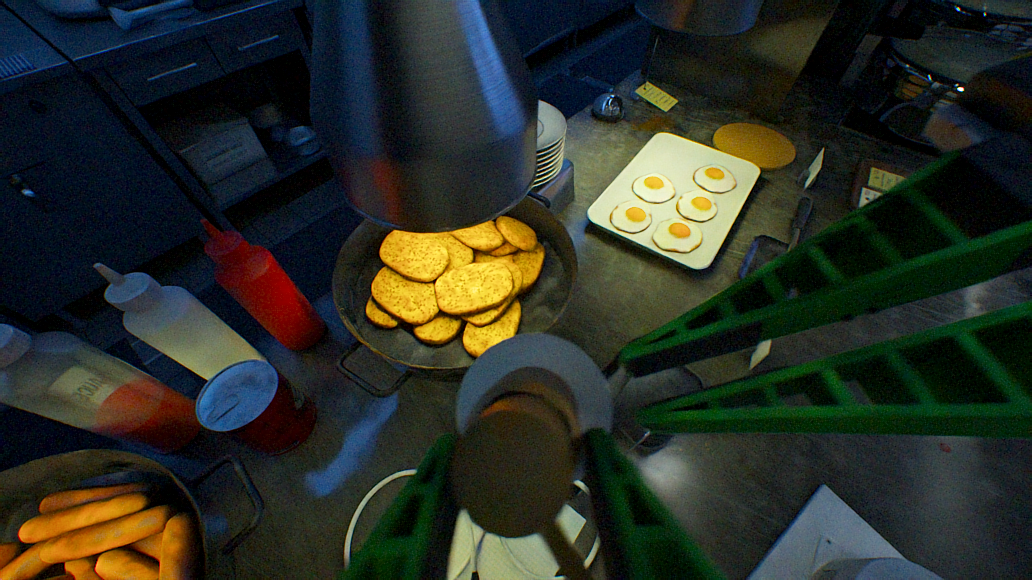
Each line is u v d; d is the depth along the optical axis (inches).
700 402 3.94
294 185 88.73
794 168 35.24
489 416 2.95
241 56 62.55
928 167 4.01
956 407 3.11
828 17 32.67
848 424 3.58
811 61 48.27
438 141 9.66
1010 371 3.52
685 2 20.03
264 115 85.55
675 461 20.22
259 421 17.29
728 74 39.93
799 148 37.12
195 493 14.43
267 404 17.35
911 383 3.30
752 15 20.81
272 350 23.73
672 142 36.57
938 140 4.68
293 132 82.10
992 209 3.83
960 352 3.31
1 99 46.18
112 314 67.61
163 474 16.02
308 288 70.98
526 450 2.90
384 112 9.27
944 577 17.44
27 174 50.81
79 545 13.16
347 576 2.32
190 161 70.36
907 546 18.12
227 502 18.85
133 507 13.96
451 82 9.18
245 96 90.36
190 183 66.44
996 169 3.74
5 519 15.01
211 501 15.17
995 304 26.47
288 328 21.80
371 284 21.98
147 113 78.77
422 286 19.82
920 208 3.88
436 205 11.01
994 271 3.96
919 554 17.94
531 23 110.42
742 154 35.89
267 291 19.42
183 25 54.29
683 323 4.39
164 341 16.98
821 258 4.07
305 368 23.05
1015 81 3.94
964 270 3.84
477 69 9.39
